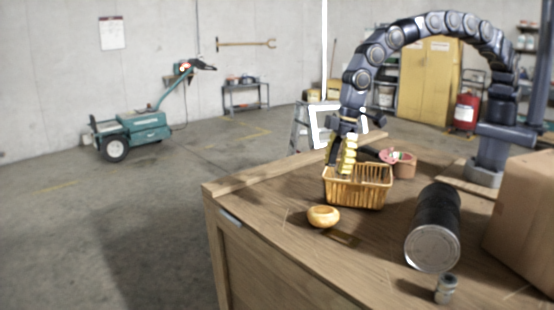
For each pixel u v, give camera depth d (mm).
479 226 620
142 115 3359
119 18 3682
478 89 4151
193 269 1581
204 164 3062
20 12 2837
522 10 3268
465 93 3767
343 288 481
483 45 589
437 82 4269
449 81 4110
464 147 3460
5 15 2728
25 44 3003
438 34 559
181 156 3308
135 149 3602
